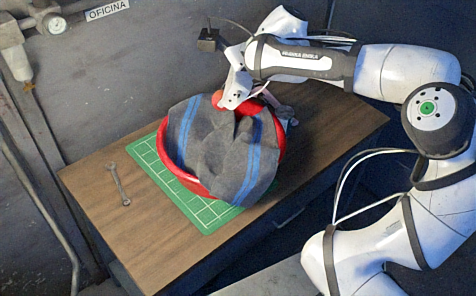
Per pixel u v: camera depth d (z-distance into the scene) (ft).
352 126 4.784
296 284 3.466
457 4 4.728
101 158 4.331
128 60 4.124
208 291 5.336
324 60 2.495
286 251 5.766
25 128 3.688
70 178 4.137
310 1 5.618
